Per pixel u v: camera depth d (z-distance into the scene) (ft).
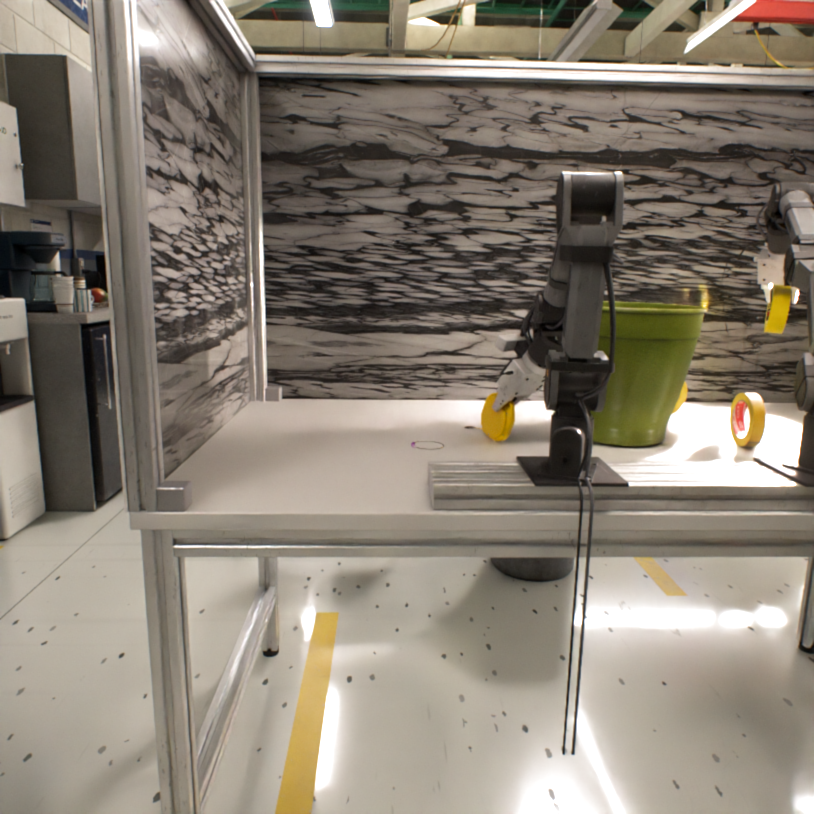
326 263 5.489
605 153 5.378
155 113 3.246
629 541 3.126
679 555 3.111
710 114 5.340
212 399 4.365
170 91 3.465
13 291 9.272
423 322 5.611
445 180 5.384
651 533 3.084
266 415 5.031
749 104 5.333
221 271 4.572
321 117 5.259
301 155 5.312
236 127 4.980
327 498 3.180
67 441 9.352
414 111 5.270
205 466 3.679
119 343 2.802
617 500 3.057
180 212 3.655
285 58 5.044
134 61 2.658
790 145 5.407
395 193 5.393
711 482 3.092
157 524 2.970
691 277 5.601
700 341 5.715
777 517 3.052
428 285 5.550
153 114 3.218
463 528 3.017
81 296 9.413
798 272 3.526
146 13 3.108
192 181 3.874
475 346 5.666
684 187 5.450
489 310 5.607
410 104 5.259
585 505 3.053
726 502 3.071
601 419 4.200
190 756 3.360
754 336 5.720
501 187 5.408
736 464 3.401
